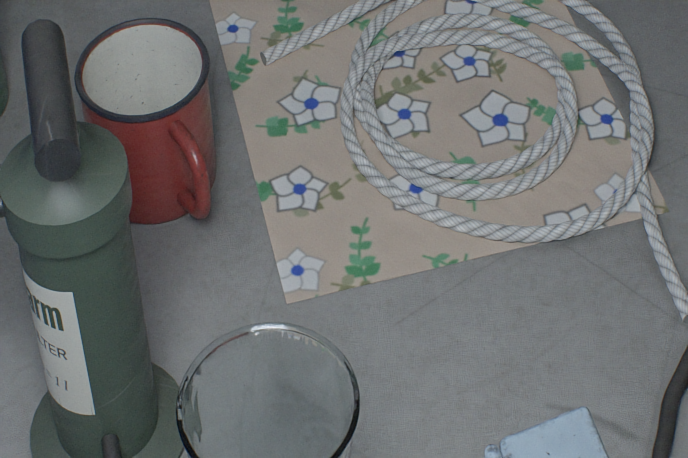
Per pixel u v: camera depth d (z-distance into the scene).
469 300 0.903
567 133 0.977
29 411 0.859
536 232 0.925
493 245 0.931
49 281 0.734
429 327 0.890
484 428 0.841
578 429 0.354
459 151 0.987
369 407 0.853
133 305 0.770
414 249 0.931
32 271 0.737
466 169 0.963
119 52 0.962
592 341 0.879
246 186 0.974
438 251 0.929
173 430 0.836
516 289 0.908
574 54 1.047
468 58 1.048
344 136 0.988
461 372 0.867
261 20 1.083
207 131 0.943
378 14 1.069
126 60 0.969
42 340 0.770
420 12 1.083
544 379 0.862
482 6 1.085
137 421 0.810
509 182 0.953
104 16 1.095
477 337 0.884
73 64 1.060
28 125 1.020
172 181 0.933
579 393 0.855
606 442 0.832
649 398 0.850
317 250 0.933
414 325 0.892
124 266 0.749
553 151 0.970
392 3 1.076
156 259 0.934
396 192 0.951
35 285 0.742
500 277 0.914
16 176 0.719
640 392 0.853
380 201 0.959
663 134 0.992
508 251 0.928
